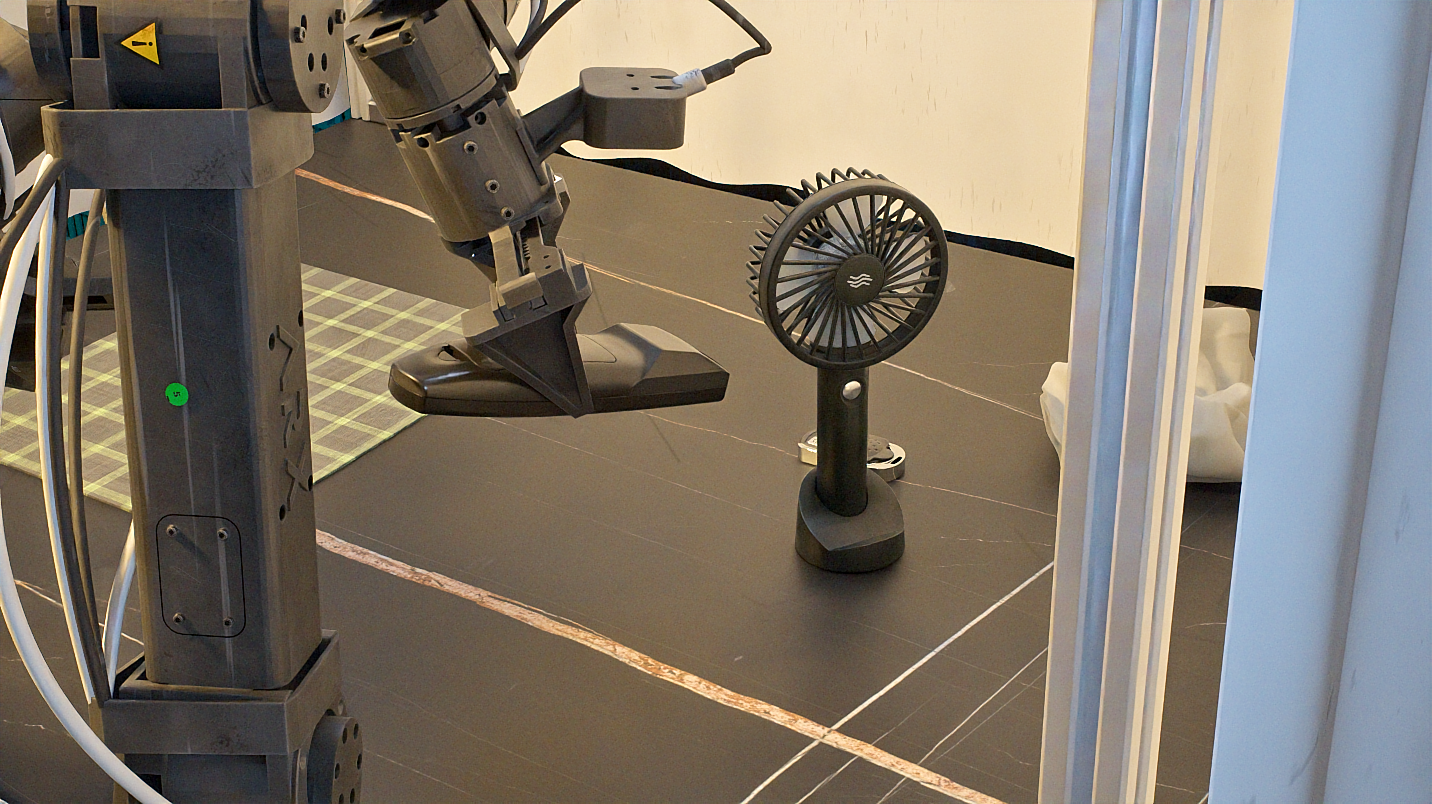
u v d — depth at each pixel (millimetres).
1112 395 407
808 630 1083
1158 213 380
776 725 1010
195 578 700
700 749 994
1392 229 426
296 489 710
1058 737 443
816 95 1590
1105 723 435
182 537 696
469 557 1154
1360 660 552
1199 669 1046
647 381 1019
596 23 1653
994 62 1482
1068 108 1467
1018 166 1511
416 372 955
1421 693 571
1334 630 458
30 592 1129
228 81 641
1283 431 395
